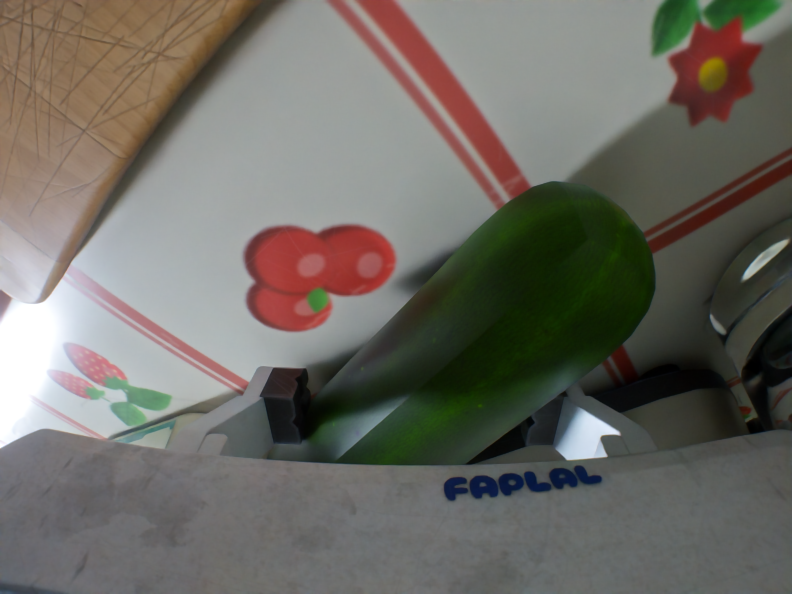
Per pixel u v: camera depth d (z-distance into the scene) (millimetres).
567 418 109
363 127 92
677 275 120
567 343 77
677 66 77
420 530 66
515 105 88
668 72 79
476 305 84
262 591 56
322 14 76
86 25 60
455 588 56
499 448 166
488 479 75
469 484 75
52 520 63
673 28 72
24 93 67
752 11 67
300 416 124
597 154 94
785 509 57
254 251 116
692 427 127
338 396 118
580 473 74
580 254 71
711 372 142
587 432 103
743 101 80
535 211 78
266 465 81
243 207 107
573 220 72
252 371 155
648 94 83
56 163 79
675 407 134
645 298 74
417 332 98
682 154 92
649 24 72
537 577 56
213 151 96
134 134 76
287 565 60
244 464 82
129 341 146
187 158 97
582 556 58
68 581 53
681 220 106
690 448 76
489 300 81
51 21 58
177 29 62
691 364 153
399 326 105
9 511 63
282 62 82
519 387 86
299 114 90
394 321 111
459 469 79
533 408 93
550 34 76
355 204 106
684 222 106
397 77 84
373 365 110
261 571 59
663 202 102
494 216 89
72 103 70
